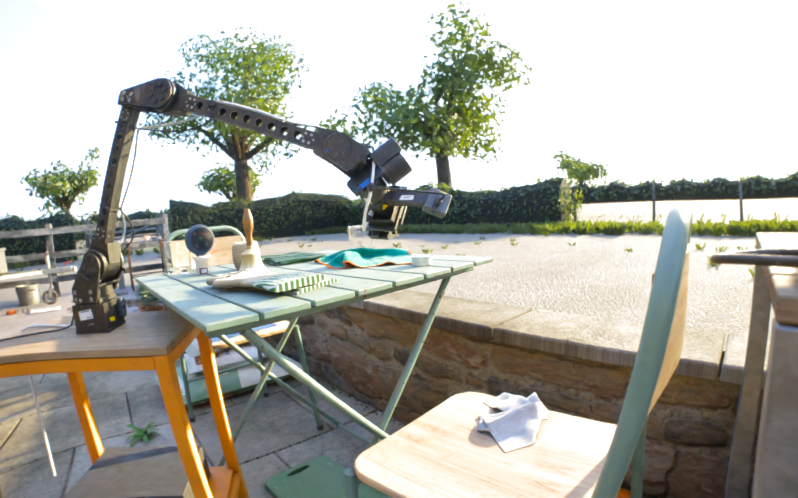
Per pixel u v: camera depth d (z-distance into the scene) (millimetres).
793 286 202
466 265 870
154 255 11780
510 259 5922
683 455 711
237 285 675
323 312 1892
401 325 1454
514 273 4701
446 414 705
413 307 1401
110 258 706
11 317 3278
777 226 5878
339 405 685
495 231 11501
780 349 188
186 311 541
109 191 688
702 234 7013
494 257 6281
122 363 600
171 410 627
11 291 5140
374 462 563
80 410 832
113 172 709
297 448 1311
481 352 1178
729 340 736
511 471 508
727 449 645
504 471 511
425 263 876
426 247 8681
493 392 1142
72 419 1361
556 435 585
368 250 1079
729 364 624
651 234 8121
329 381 1940
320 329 1946
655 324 240
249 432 1414
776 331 190
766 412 195
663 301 237
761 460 198
